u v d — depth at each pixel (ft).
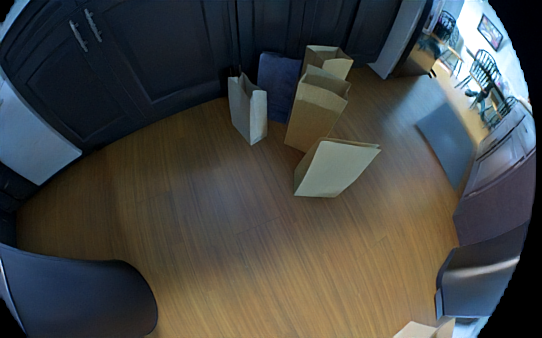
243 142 2.487
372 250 1.730
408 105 2.919
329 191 1.938
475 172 1.464
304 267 1.724
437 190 1.985
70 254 1.602
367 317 1.294
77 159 2.336
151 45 1.408
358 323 1.276
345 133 2.535
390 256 1.651
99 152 2.505
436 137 2.448
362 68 3.447
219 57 1.922
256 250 1.841
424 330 0.630
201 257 1.803
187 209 2.067
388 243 1.739
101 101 1.604
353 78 3.216
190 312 1.472
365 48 2.499
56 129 1.389
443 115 2.801
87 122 1.693
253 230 1.947
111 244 1.798
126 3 0.876
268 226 1.964
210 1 1.246
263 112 2.043
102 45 1.075
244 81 2.065
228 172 2.285
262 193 2.149
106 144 2.532
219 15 1.428
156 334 1.253
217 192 2.165
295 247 1.839
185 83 2.065
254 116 2.067
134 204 2.085
